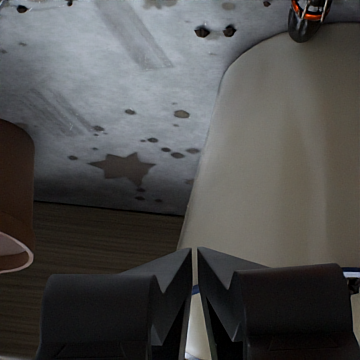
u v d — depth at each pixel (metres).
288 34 0.378
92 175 0.536
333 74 0.354
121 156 0.509
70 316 0.149
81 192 0.561
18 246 0.499
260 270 0.154
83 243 0.565
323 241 0.309
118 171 0.527
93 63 0.422
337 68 0.355
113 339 0.148
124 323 0.148
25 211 0.471
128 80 0.433
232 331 0.164
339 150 0.331
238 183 0.347
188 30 0.390
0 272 0.504
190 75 0.424
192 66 0.416
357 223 0.311
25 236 0.462
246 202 0.337
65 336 0.148
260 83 0.372
